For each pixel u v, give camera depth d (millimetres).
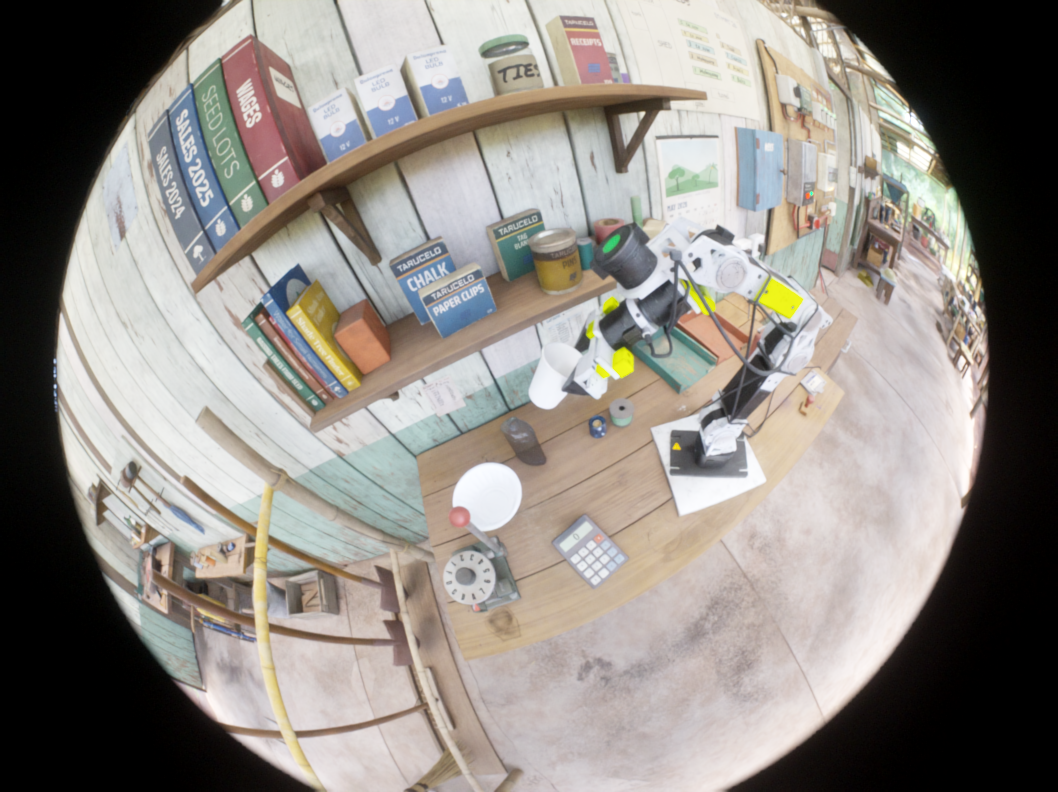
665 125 514
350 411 441
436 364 454
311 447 715
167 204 123
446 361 457
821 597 483
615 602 451
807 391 598
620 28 317
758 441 582
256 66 95
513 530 634
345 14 160
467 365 758
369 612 1074
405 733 487
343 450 769
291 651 795
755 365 395
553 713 589
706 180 644
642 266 282
